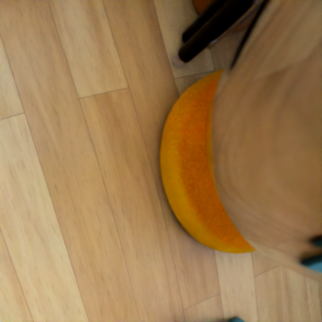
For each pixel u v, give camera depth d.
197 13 0.192
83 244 0.206
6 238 0.197
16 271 0.202
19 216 0.196
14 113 0.185
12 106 0.184
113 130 0.197
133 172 0.204
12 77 0.180
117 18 0.184
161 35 0.191
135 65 0.192
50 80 0.185
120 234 0.209
